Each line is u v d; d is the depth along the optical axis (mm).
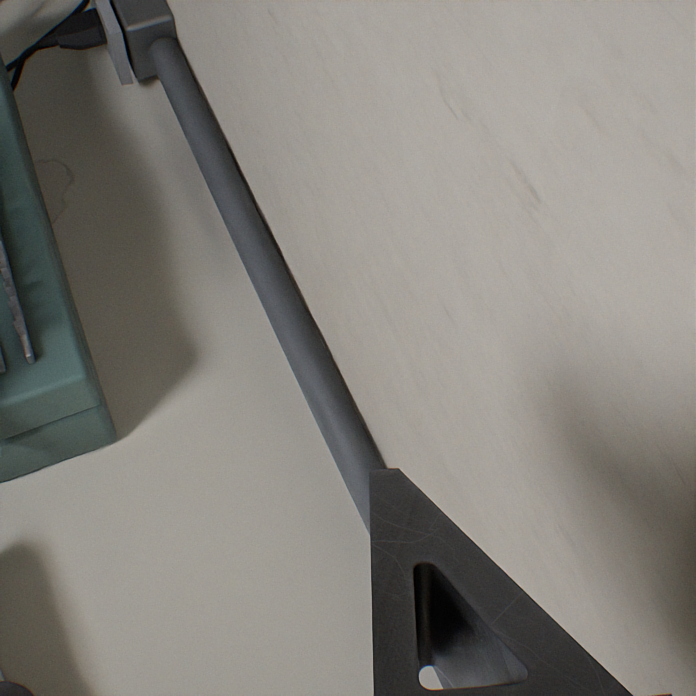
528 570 379
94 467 614
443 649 125
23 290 566
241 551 588
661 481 246
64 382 536
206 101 723
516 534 378
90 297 682
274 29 458
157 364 655
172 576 578
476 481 405
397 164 358
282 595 574
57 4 846
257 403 642
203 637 559
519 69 242
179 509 601
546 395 301
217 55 618
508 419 341
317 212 507
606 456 274
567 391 284
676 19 175
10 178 610
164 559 584
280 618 567
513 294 298
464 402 383
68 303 586
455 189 313
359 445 563
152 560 583
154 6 733
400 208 374
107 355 658
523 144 255
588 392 271
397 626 107
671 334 217
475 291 328
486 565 114
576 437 290
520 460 344
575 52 213
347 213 451
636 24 187
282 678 548
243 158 658
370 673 550
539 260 272
